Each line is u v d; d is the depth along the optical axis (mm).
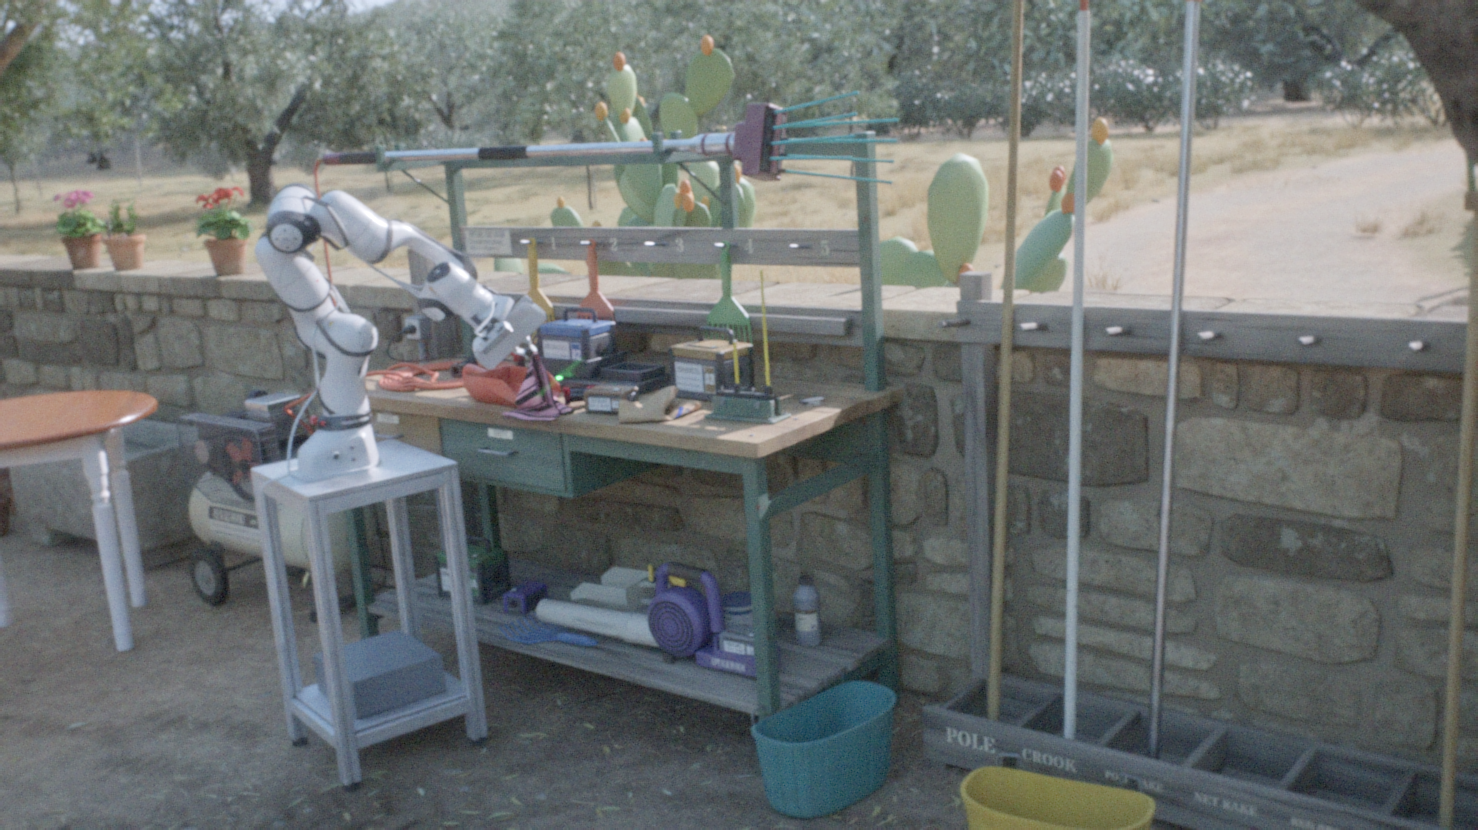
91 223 6228
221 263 5554
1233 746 3246
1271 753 3194
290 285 3403
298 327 3510
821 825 3228
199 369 5751
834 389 3666
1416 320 2787
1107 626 3494
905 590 3844
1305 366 3069
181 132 24966
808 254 3649
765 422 3336
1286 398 3095
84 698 4241
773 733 3338
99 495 4492
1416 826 2772
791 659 3654
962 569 3719
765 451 3193
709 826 3257
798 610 3715
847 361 3779
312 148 43333
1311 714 3209
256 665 4406
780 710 3378
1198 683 3360
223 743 3861
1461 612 2774
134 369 6048
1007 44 36683
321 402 3557
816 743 3186
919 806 3283
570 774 3554
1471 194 2559
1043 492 3509
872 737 3298
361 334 3457
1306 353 2929
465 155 4014
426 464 3584
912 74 41732
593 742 3722
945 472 3689
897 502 3770
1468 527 2754
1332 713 3180
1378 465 3003
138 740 3923
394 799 3486
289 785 3594
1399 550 3033
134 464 5264
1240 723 3333
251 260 16385
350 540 4239
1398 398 2952
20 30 10816
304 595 5019
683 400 3543
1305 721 3237
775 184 24155
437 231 19396
